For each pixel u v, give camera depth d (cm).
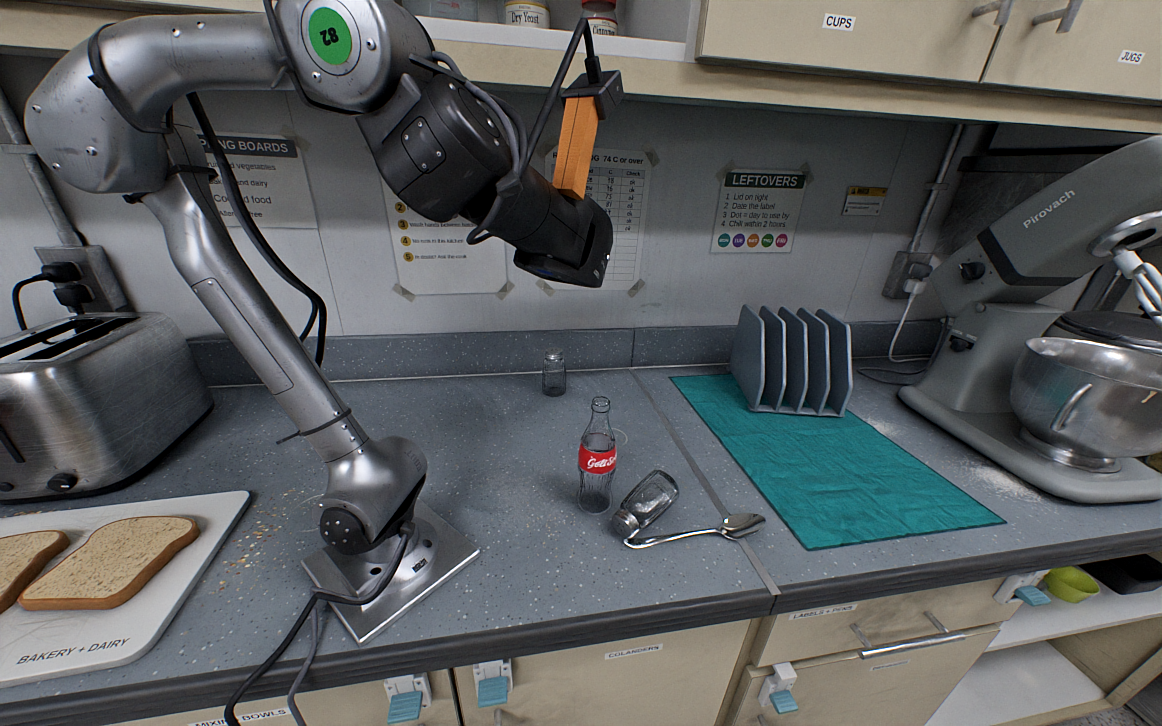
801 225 95.0
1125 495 61.8
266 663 38.6
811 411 83.5
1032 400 66.3
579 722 58.5
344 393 85.2
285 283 81.3
